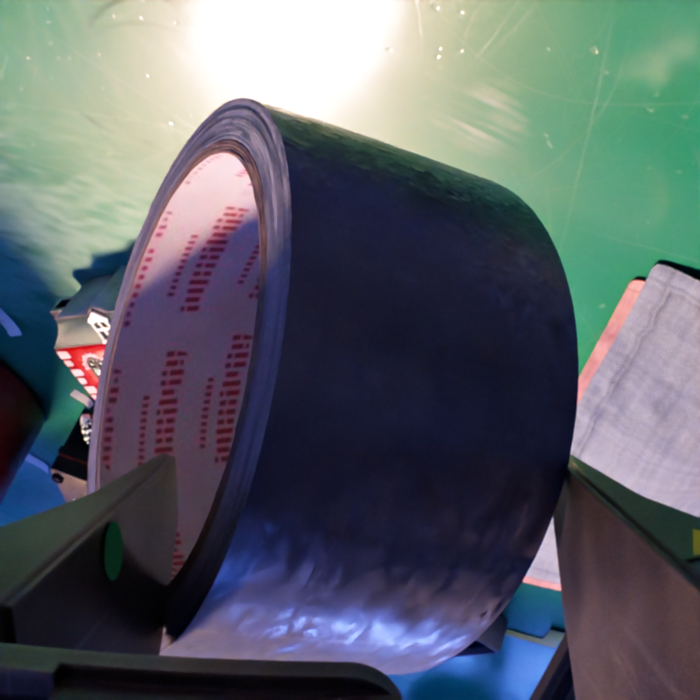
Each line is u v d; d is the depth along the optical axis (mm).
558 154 285
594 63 253
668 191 281
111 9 291
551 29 249
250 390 130
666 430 340
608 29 242
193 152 183
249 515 125
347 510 130
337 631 144
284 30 279
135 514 130
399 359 132
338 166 142
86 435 439
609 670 119
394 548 136
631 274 316
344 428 128
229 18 282
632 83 254
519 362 142
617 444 356
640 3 232
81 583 107
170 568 150
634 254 308
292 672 74
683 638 94
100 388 212
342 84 291
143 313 208
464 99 280
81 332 409
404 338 133
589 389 353
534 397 143
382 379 130
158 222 196
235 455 130
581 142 278
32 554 102
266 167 143
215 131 173
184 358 214
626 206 293
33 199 391
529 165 293
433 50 269
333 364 127
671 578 98
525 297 147
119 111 331
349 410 128
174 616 140
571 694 236
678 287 308
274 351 125
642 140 269
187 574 138
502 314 143
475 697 769
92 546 112
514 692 725
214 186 187
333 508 129
